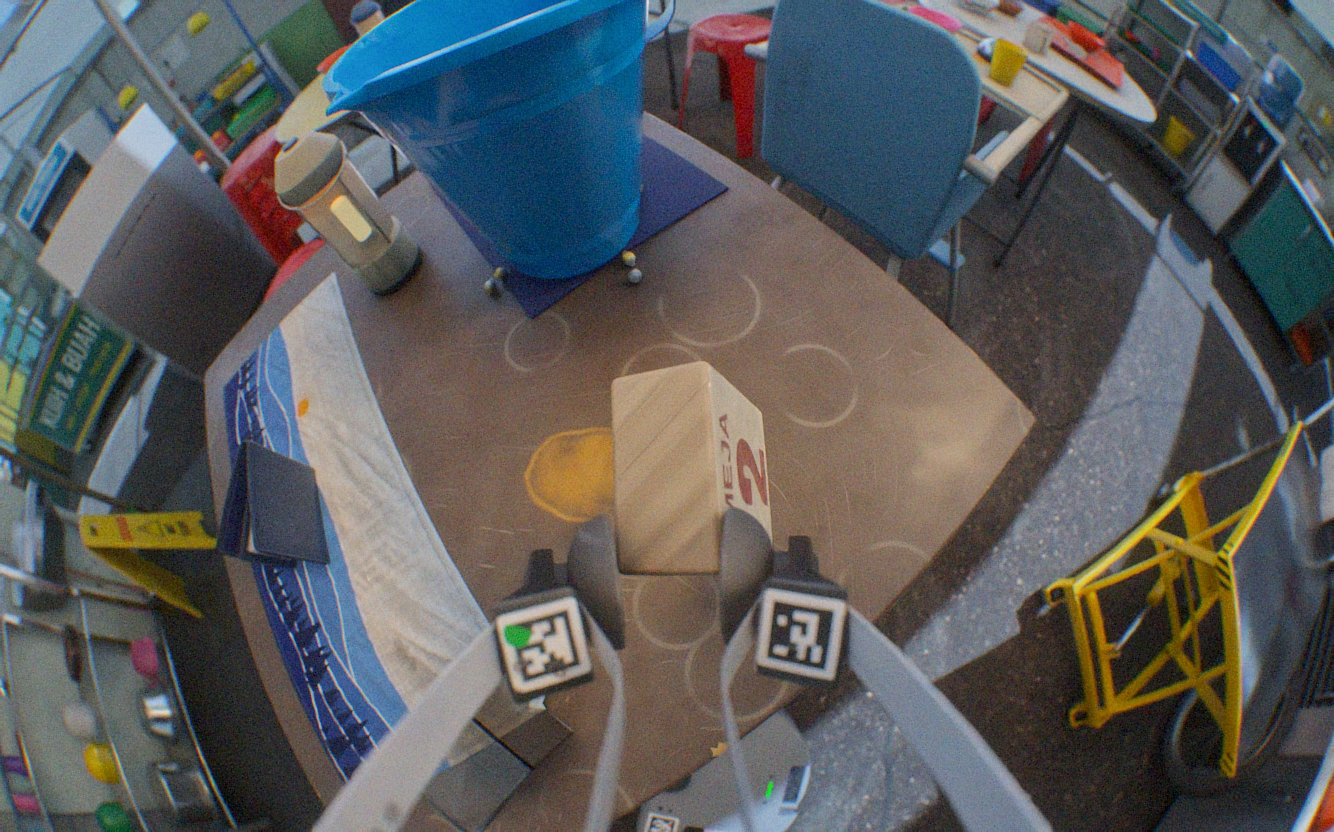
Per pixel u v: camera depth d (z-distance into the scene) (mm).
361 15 595
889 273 688
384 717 271
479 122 204
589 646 286
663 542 133
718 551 126
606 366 364
